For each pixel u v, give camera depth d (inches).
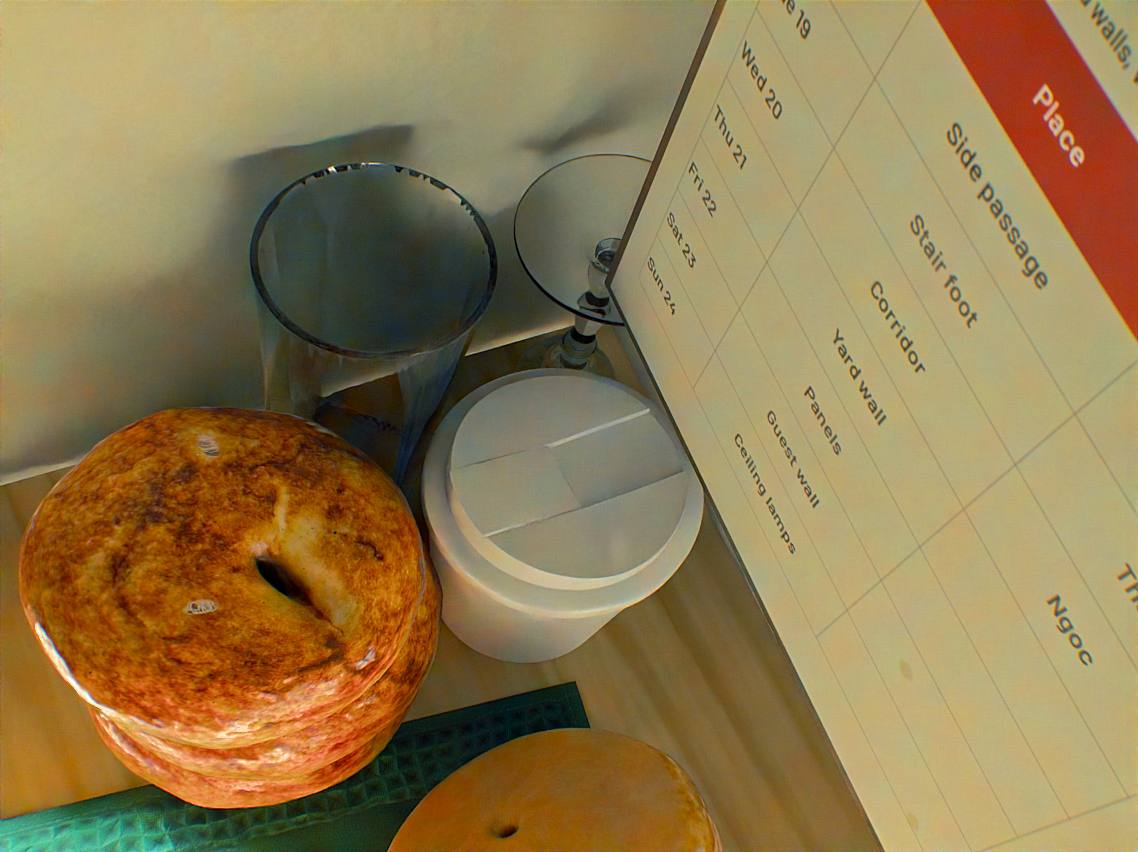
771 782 21.88
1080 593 11.41
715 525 23.55
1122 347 10.19
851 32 12.08
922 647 13.87
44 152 16.08
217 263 19.36
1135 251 9.82
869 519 14.07
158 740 18.19
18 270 17.86
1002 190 10.87
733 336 15.63
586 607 18.45
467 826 19.16
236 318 20.86
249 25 15.47
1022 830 13.22
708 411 16.79
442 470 18.92
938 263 11.85
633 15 17.94
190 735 16.88
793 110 13.23
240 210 18.46
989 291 11.35
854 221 12.81
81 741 20.66
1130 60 9.40
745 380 15.67
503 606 19.06
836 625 15.37
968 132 11.05
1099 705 11.63
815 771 22.06
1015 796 13.16
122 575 16.77
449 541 18.54
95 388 21.15
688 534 19.08
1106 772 11.81
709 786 21.71
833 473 14.46
